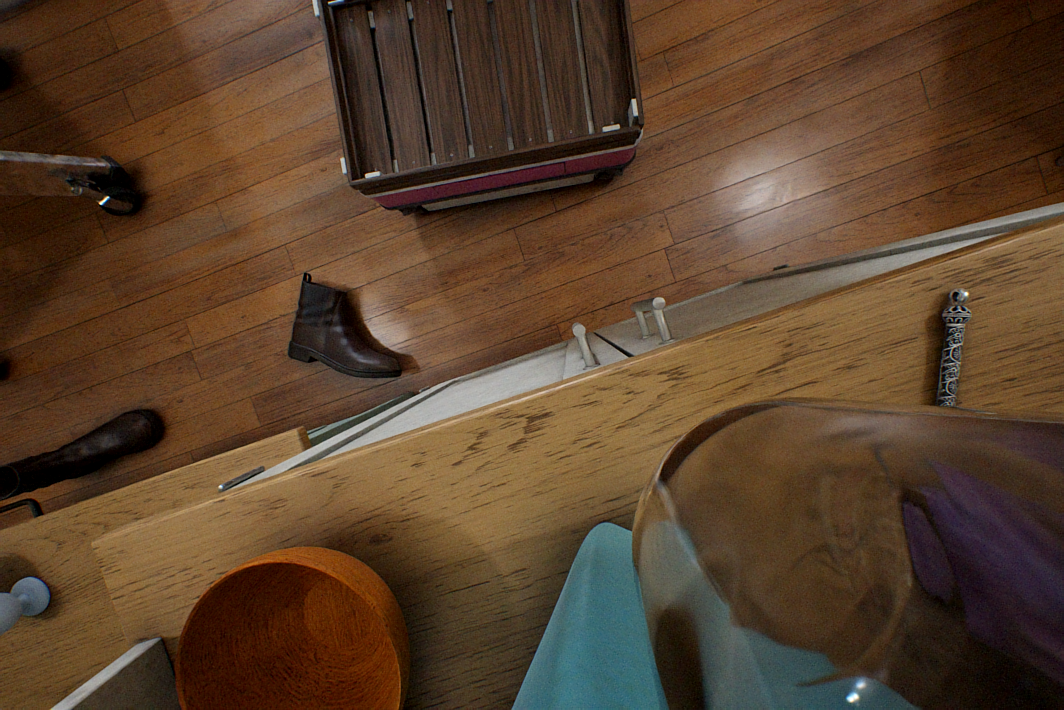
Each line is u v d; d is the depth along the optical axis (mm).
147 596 287
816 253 976
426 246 1066
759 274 894
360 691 253
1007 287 224
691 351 242
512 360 931
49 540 677
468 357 1073
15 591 678
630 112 721
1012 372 226
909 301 229
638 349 366
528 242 1040
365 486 267
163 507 655
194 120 1106
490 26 760
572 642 108
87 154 1141
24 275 1182
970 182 938
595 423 250
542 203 1031
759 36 960
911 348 230
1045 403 226
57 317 1181
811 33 950
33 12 1130
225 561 280
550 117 772
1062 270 221
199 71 1097
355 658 263
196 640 232
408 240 1070
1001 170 931
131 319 1160
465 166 746
